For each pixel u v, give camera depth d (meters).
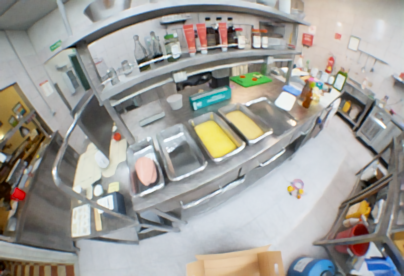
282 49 0.705
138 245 0.964
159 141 0.652
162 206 0.562
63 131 1.486
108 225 0.449
